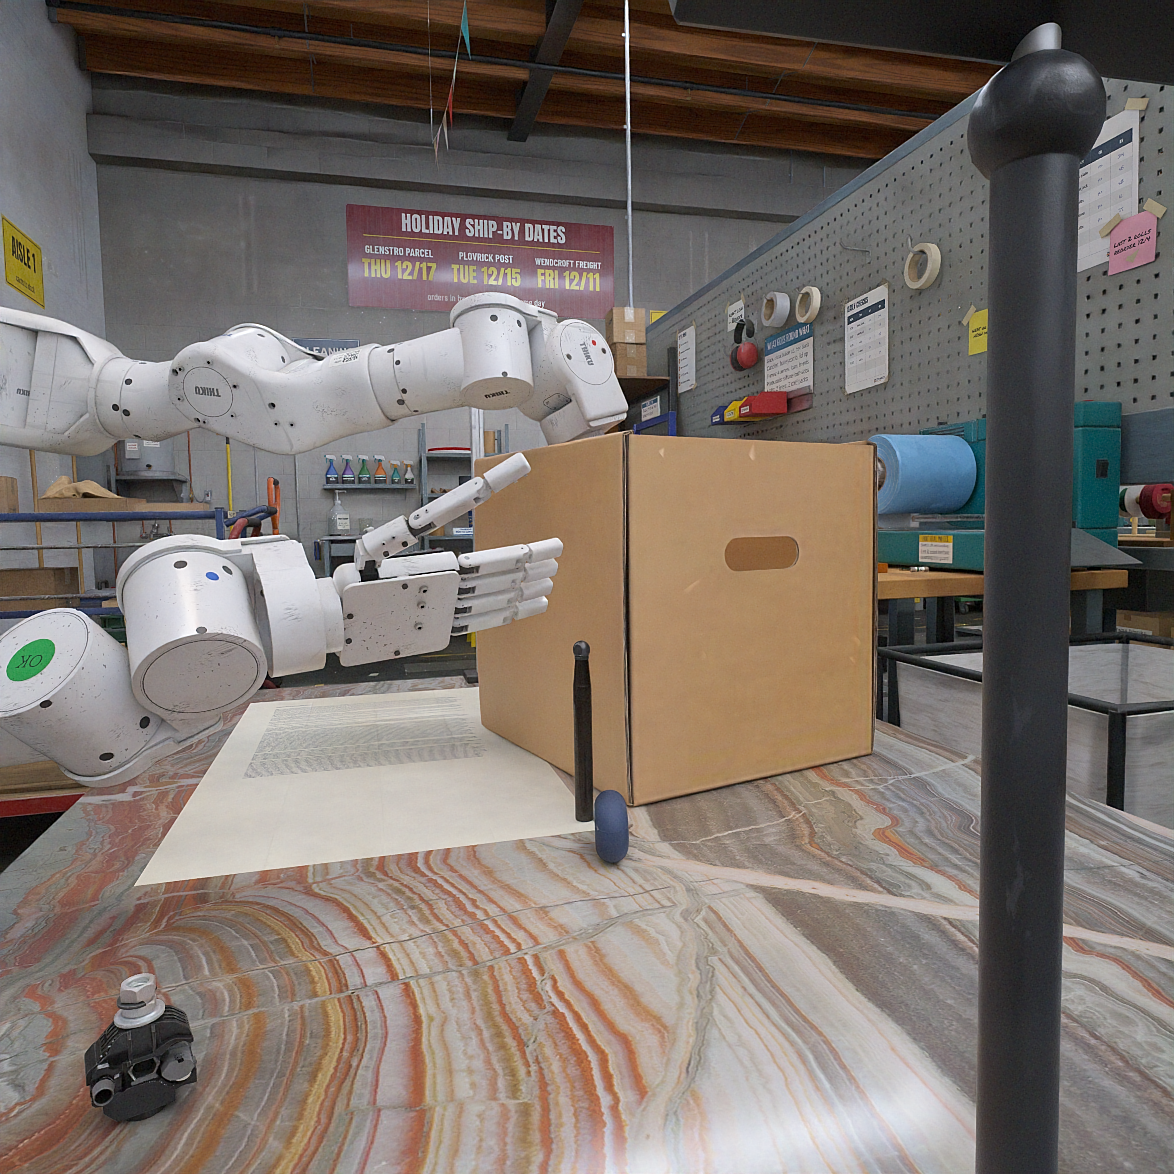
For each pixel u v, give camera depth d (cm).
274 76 647.5
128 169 652.9
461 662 574.9
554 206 743.3
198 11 576.9
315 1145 34.0
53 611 50.7
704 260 783.9
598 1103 36.1
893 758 86.8
